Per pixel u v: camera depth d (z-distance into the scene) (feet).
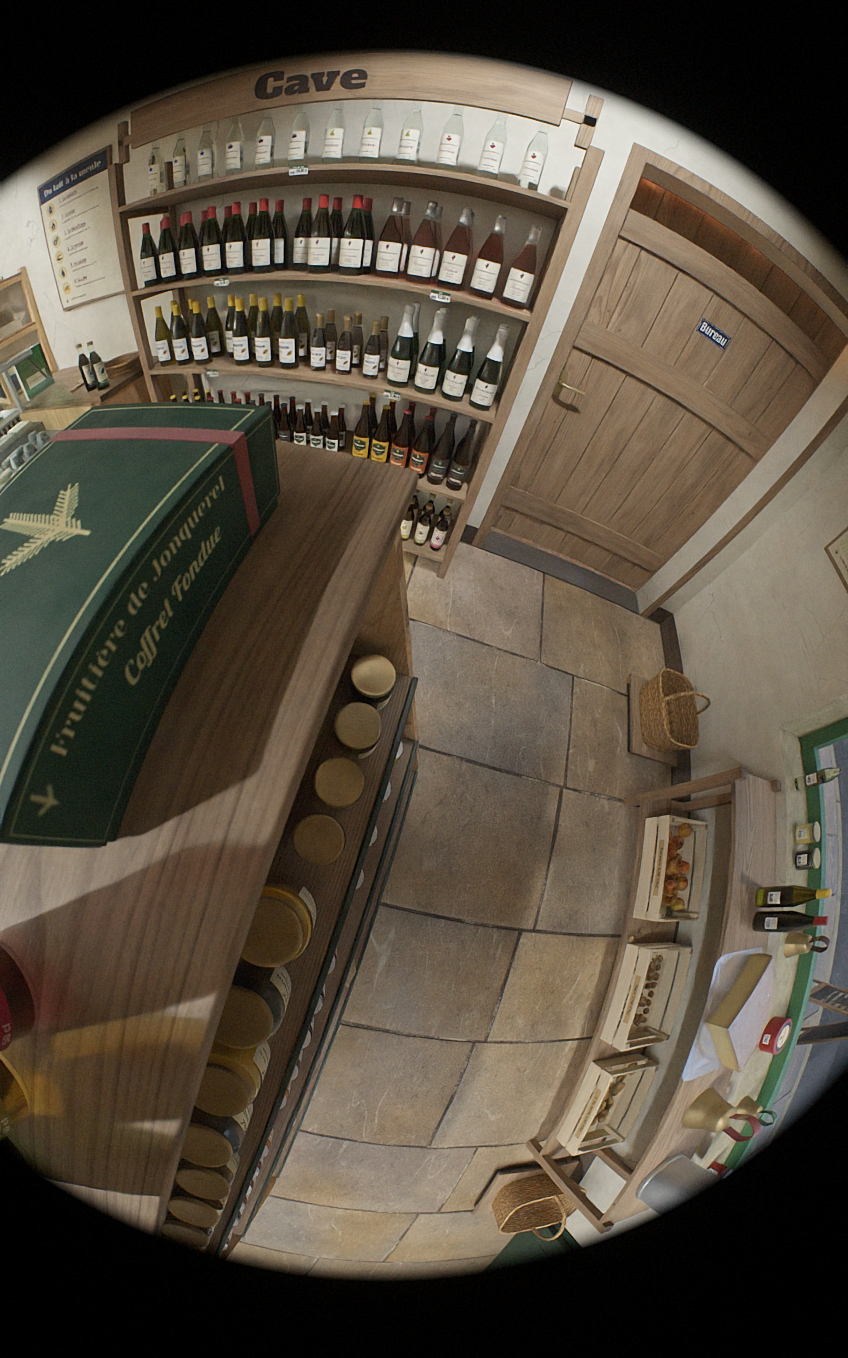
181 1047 0.331
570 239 1.538
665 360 3.099
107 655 0.396
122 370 3.730
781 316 1.465
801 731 3.053
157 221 2.067
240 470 0.592
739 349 2.307
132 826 0.495
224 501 0.581
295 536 0.812
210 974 0.409
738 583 4.481
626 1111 1.940
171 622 0.536
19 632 0.333
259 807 0.549
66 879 0.424
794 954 1.644
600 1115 1.967
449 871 4.211
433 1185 1.688
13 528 0.407
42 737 0.297
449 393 3.516
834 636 2.421
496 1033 3.173
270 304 3.495
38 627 0.340
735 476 3.937
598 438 4.676
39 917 0.375
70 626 0.348
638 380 3.566
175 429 0.547
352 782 1.473
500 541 6.985
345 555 0.802
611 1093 2.162
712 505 4.613
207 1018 0.371
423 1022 3.229
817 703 2.577
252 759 0.582
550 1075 2.787
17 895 0.379
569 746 5.200
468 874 4.213
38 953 0.340
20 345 3.595
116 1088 0.247
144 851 0.481
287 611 0.718
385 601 1.496
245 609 0.709
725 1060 1.228
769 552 3.754
